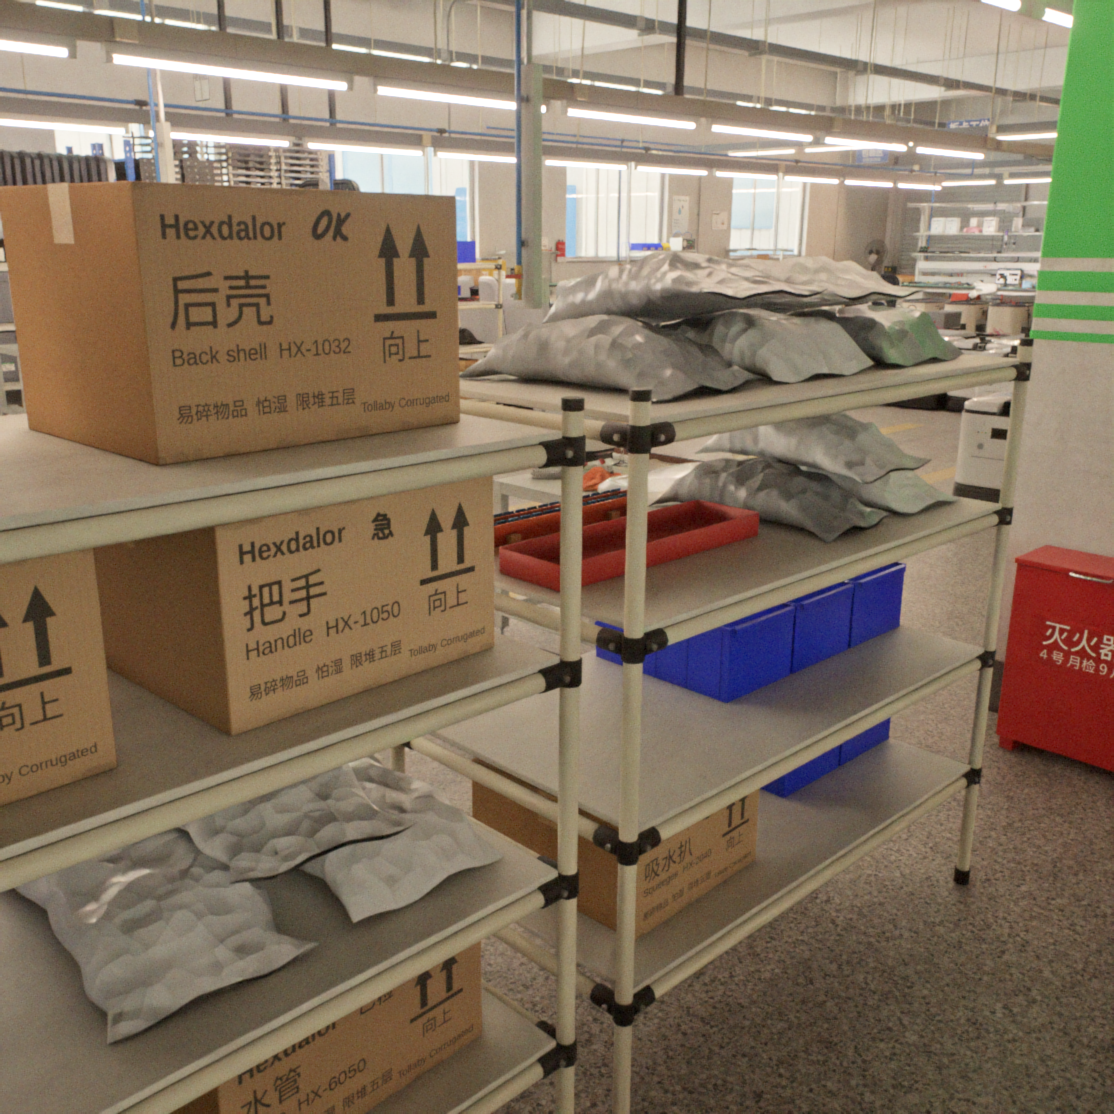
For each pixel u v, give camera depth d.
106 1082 1.189
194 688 1.284
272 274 1.227
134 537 1.036
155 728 1.269
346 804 1.456
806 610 2.290
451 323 1.423
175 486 1.084
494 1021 1.701
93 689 1.137
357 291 1.311
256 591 1.232
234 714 1.243
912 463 2.237
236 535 1.200
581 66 11.159
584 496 2.213
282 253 1.231
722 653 2.139
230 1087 1.345
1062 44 18.676
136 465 1.180
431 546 1.404
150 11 5.482
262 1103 1.387
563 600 1.477
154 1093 1.191
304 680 1.303
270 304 1.232
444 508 1.407
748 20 13.367
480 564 1.473
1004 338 9.958
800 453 2.227
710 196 19.830
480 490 1.446
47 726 1.110
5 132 11.817
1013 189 21.938
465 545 1.446
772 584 1.820
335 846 1.404
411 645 1.413
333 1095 1.472
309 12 13.894
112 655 1.420
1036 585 3.145
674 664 2.233
